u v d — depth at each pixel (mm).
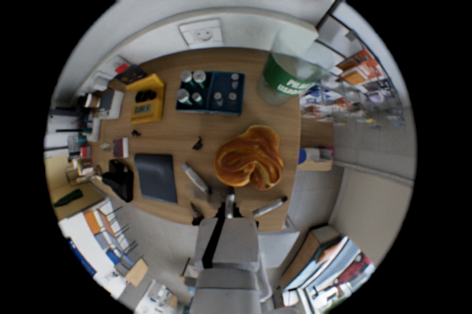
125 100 266
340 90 302
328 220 1197
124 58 155
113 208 1350
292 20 97
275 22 109
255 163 228
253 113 257
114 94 219
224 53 246
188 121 264
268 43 175
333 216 1122
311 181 1161
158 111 242
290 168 263
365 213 546
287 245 486
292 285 873
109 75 189
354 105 268
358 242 435
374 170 296
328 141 732
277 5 79
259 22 118
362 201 665
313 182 1161
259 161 222
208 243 125
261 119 258
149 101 233
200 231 157
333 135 723
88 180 1376
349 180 992
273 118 256
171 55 250
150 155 265
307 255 941
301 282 868
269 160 219
